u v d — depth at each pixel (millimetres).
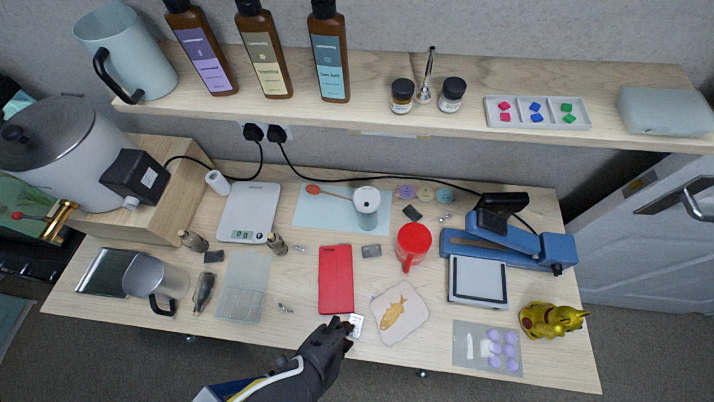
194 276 730
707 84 521
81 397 1275
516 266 698
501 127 438
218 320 678
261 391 378
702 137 418
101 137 581
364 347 641
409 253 648
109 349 1366
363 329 659
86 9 544
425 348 637
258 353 1338
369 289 702
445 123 447
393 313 665
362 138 766
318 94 487
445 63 515
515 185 829
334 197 827
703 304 1177
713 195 569
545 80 486
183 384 1287
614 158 713
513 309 669
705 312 1350
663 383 1235
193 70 529
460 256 687
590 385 594
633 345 1307
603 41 478
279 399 371
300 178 864
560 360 617
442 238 718
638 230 712
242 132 807
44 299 1488
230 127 795
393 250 748
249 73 520
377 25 501
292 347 646
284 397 377
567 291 684
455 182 840
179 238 761
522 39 491
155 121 813
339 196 820
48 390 1291
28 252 819
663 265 883
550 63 506
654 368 1262
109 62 425
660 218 653
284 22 516
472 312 669
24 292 1509
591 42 482
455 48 519
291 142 819
